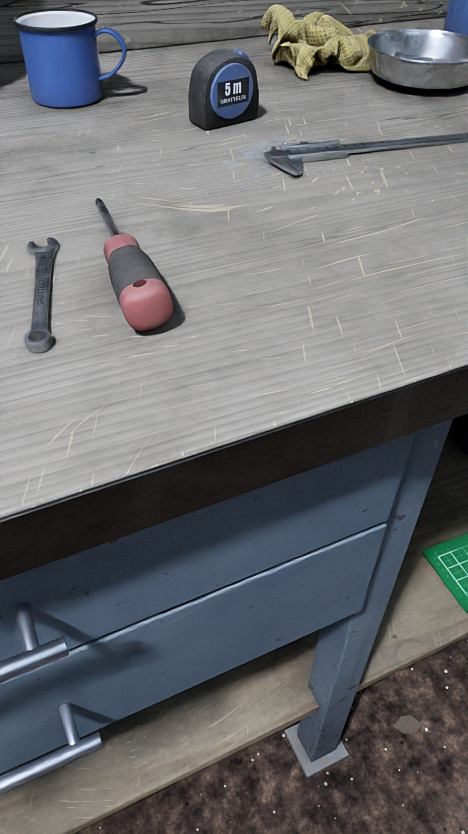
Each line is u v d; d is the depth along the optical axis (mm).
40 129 663
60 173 586
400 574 1080
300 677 950
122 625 479
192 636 540
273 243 500
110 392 371
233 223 523
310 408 364
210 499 367
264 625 589
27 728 519
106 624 469
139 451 338
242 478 367
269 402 367
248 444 349
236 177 587
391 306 440
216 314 430
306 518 495
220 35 915
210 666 595
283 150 619
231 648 590
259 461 364
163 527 421
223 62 632
